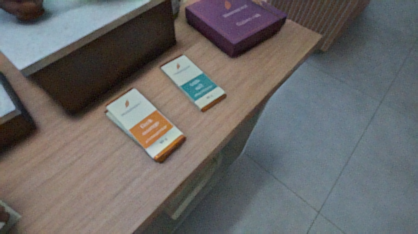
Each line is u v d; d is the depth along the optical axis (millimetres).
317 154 1162
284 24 496
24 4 272
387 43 1690
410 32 1771
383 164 1135
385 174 1105
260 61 427
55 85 296
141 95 354
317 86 1433
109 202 278
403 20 1864
